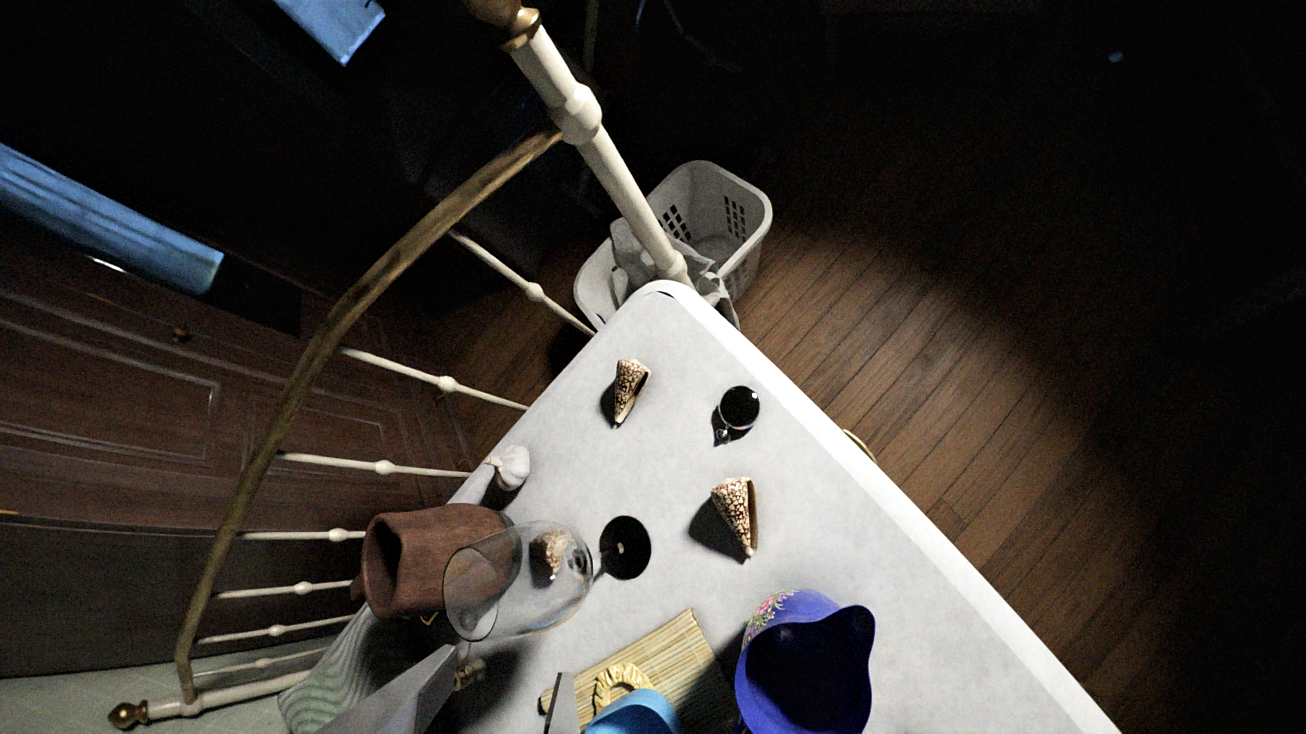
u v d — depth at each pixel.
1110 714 0.343
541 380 1.346
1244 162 0.445
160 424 0.412
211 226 0.742
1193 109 0.526
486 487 0.506
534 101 2.109
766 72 1.374
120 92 0.600
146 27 0.566
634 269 1.123
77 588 0.262
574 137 0.330
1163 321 0.599
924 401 0.826
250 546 0.476
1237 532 0.414
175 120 0.768
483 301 1.646
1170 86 0.565
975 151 0.929
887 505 0.309
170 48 0.648
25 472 0.205
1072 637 0.538
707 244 1.221
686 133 1.439
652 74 1.317
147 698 0.380
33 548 0.200
